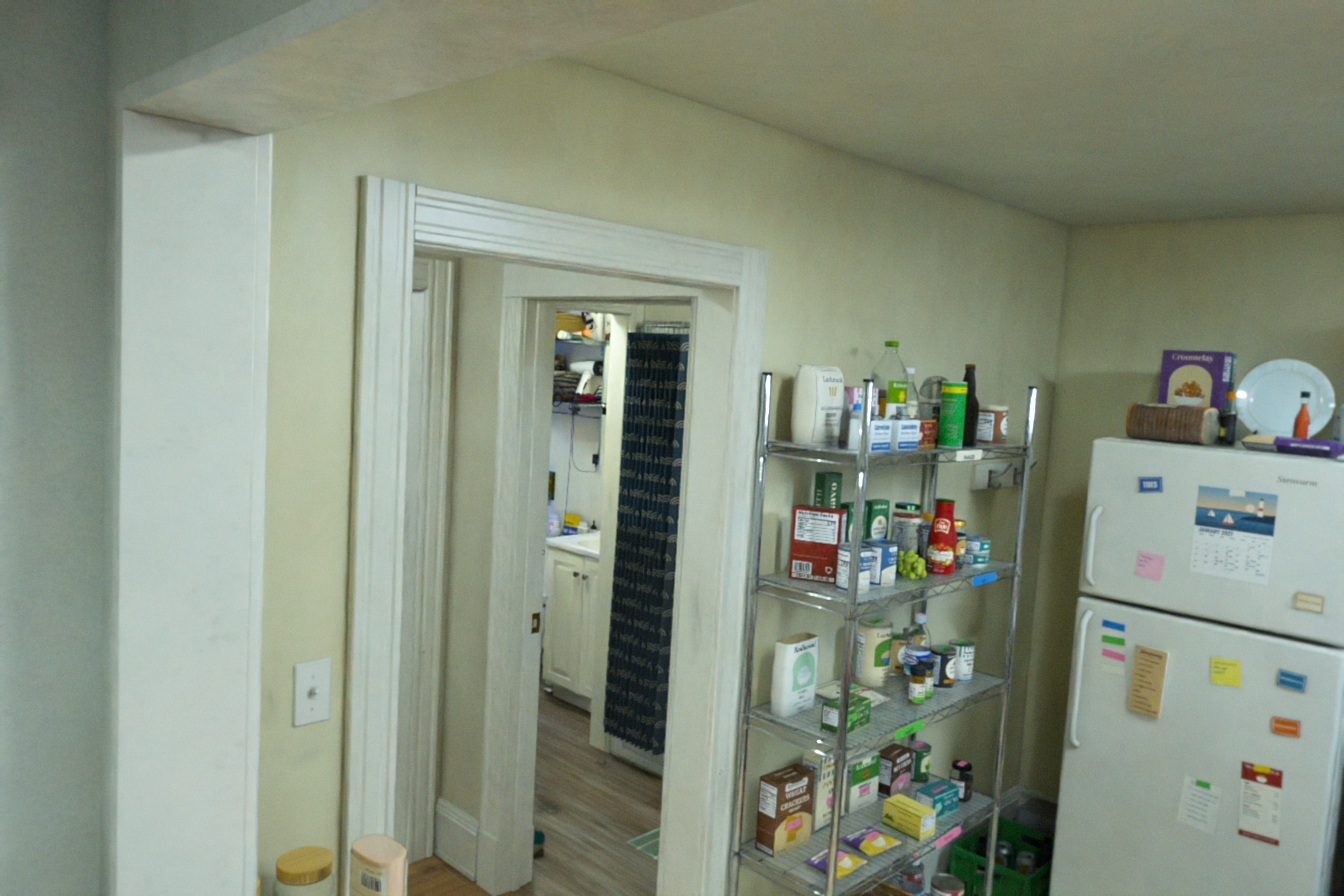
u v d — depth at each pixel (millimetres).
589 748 4622
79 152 840
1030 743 3956
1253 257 3363
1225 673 2770
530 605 3289
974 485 3432
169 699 892
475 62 625
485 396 3337
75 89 834
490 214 1900
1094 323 3742
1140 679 2924
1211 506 2786
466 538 3436
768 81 2084
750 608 2560
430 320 3341
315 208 1667
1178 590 2853
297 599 1715
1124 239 3658
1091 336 3751
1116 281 3682
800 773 2661
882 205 2875
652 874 3530
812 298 2680
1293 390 3047
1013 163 2743
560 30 553
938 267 3135
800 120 2400
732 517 2512
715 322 2492
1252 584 2719
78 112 837
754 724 2691
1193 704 2832
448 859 3523
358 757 1817
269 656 1690
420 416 3371
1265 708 2704
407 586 3451
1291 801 2665
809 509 2556
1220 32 1644
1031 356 3678
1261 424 3067
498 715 3297
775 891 2845
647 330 4443
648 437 4301
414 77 668
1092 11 1584
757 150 2457
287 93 733
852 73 1993
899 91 2102
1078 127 2313
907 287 3017
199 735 914
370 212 1717
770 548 2661
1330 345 3213
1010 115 2242
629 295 2797
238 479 916
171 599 884
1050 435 3871
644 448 4334
